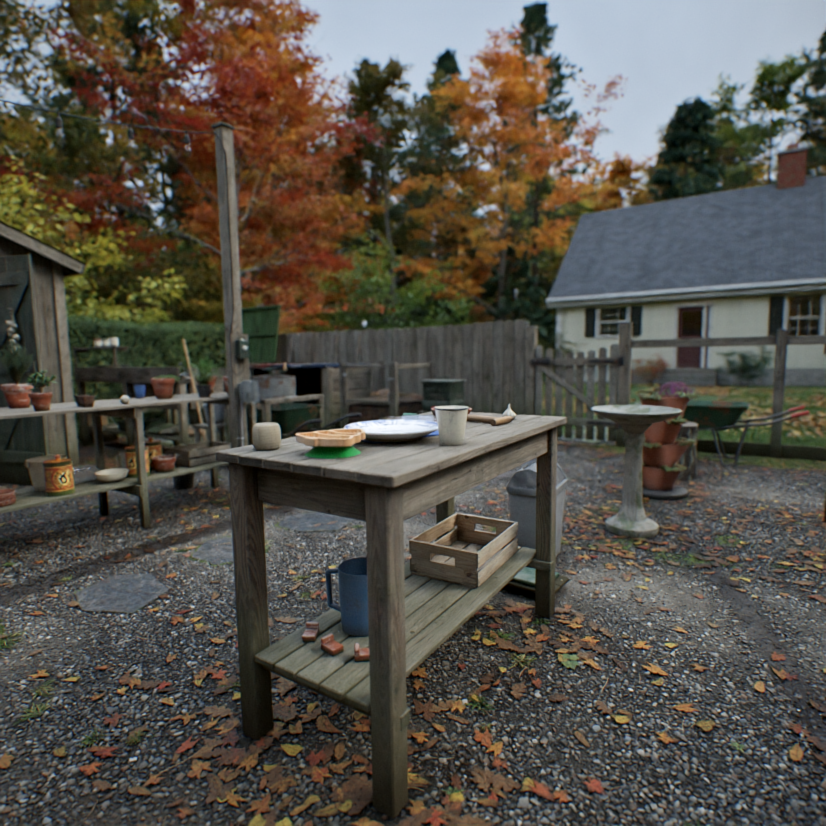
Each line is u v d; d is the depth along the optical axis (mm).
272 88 17065
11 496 2838
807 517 3383
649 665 1809
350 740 1478
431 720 1550
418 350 7447
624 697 1645
